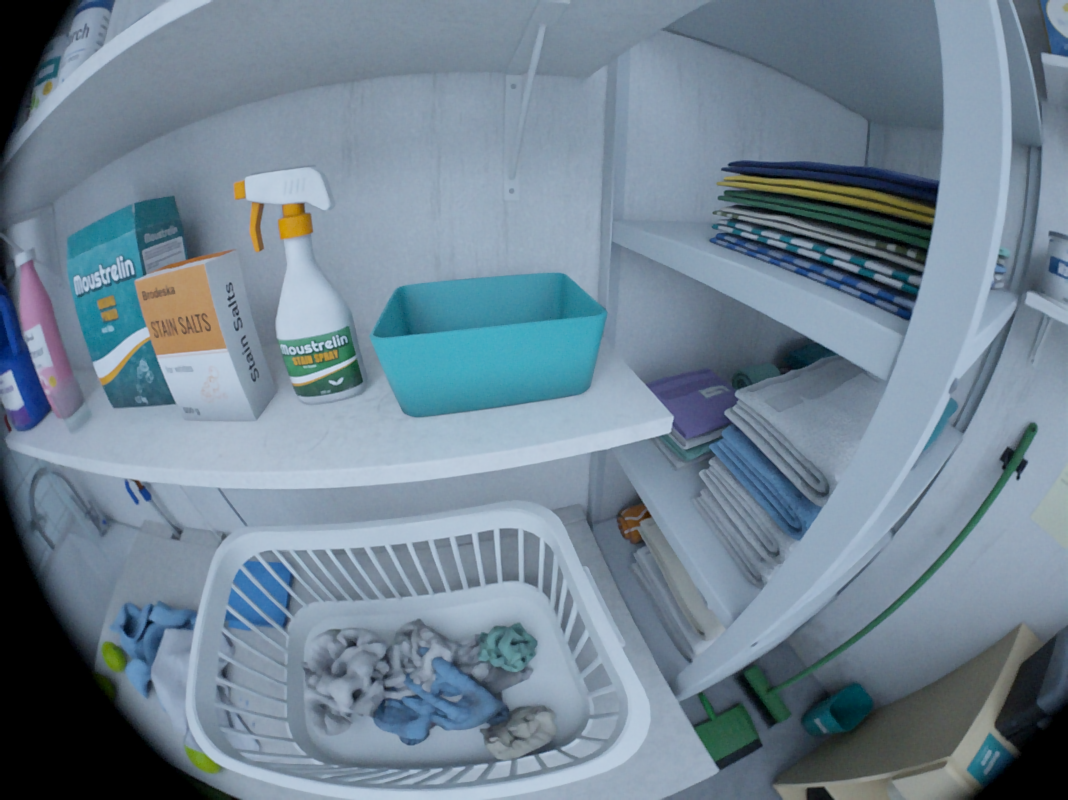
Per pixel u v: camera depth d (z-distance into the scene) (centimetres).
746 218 28.8
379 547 54.4
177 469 15.2
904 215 15.5
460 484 59.1
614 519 76.7
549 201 45.9
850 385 31.7
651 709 31.1
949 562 44.0
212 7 6.9
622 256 52.8
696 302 61.2
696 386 54.7
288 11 12.0
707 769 20.2
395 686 27.6
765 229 27.9
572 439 27.4
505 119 39.2
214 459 18.0
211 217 28.6
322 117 31.0
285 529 32.8
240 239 31.7
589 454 66.7
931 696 25.0
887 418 14.1
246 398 22.8
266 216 32.5
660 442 52.0
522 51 29.1
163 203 18.9
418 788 9.4
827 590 52.2
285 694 18.5
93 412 13.5
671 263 34.2
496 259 46.5
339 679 21.5
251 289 34.6
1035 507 25.9
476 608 46.4
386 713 23.1
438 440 26.0
